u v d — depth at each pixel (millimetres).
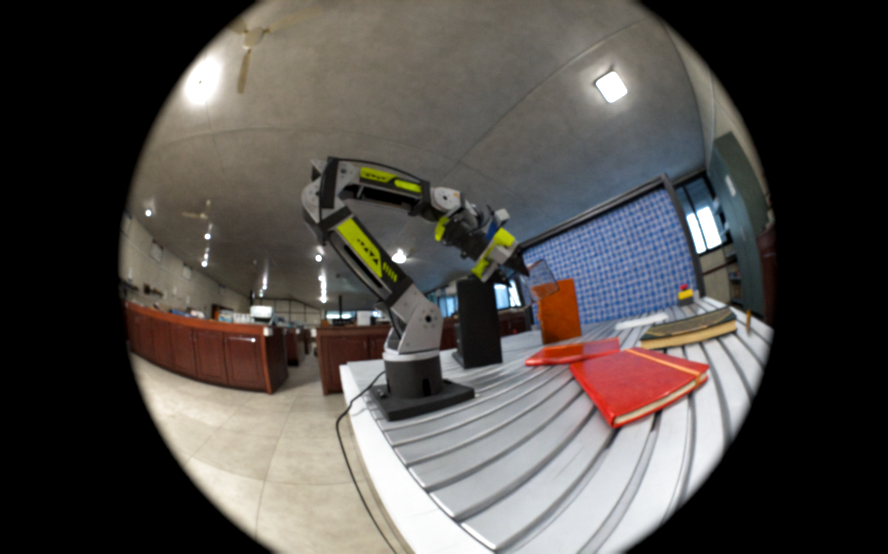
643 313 638
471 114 1893
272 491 264
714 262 1264
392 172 2740
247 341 1574
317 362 4213
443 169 2831
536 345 658
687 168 1436
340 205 283
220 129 877
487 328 511
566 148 2170
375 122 1831
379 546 186
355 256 337
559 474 79
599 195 2853
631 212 695
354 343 2349
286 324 3920
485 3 566
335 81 1175
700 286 370
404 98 1593
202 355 1059
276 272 6098
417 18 720
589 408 158
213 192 1666
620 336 425
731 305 824
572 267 998
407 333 293
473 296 529
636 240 683
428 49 1065
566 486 64
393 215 3946
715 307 203
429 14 690
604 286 831
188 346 917
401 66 1211
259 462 423
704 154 937
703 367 72
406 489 89
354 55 964
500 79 1418
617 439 87
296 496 321
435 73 1341
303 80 1007
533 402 222
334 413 1475
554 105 1625
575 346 425
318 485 473
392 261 311
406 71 1277
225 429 506
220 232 2721
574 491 61
